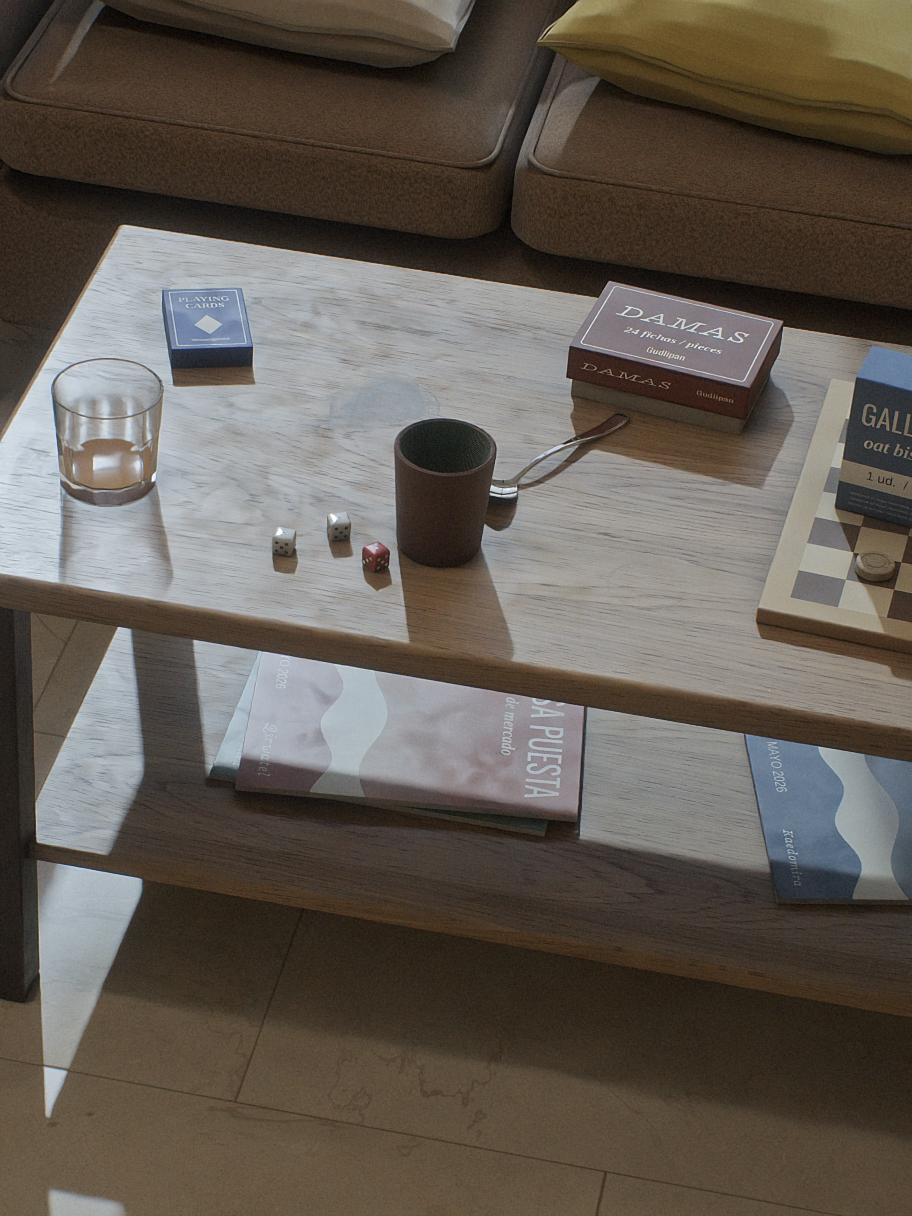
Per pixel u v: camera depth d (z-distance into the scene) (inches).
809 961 95.33
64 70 116.53
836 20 112.25
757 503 94.60
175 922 103.96
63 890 104.87
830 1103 99.21
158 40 118.47
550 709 103.60
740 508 94.33
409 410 97.43
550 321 102.22
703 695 86.98
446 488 88.90
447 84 117.01
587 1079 99.37
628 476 95.32
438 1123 97.43
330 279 103.45
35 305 121.76
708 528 93.39
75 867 105.82
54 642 115.60
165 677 104.41
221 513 92.41
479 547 91.51
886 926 96.81
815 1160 97.20
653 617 89.67
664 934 95.88
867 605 89.86
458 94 116.55
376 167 113.86
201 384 97.90
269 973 102.31
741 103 113.25
